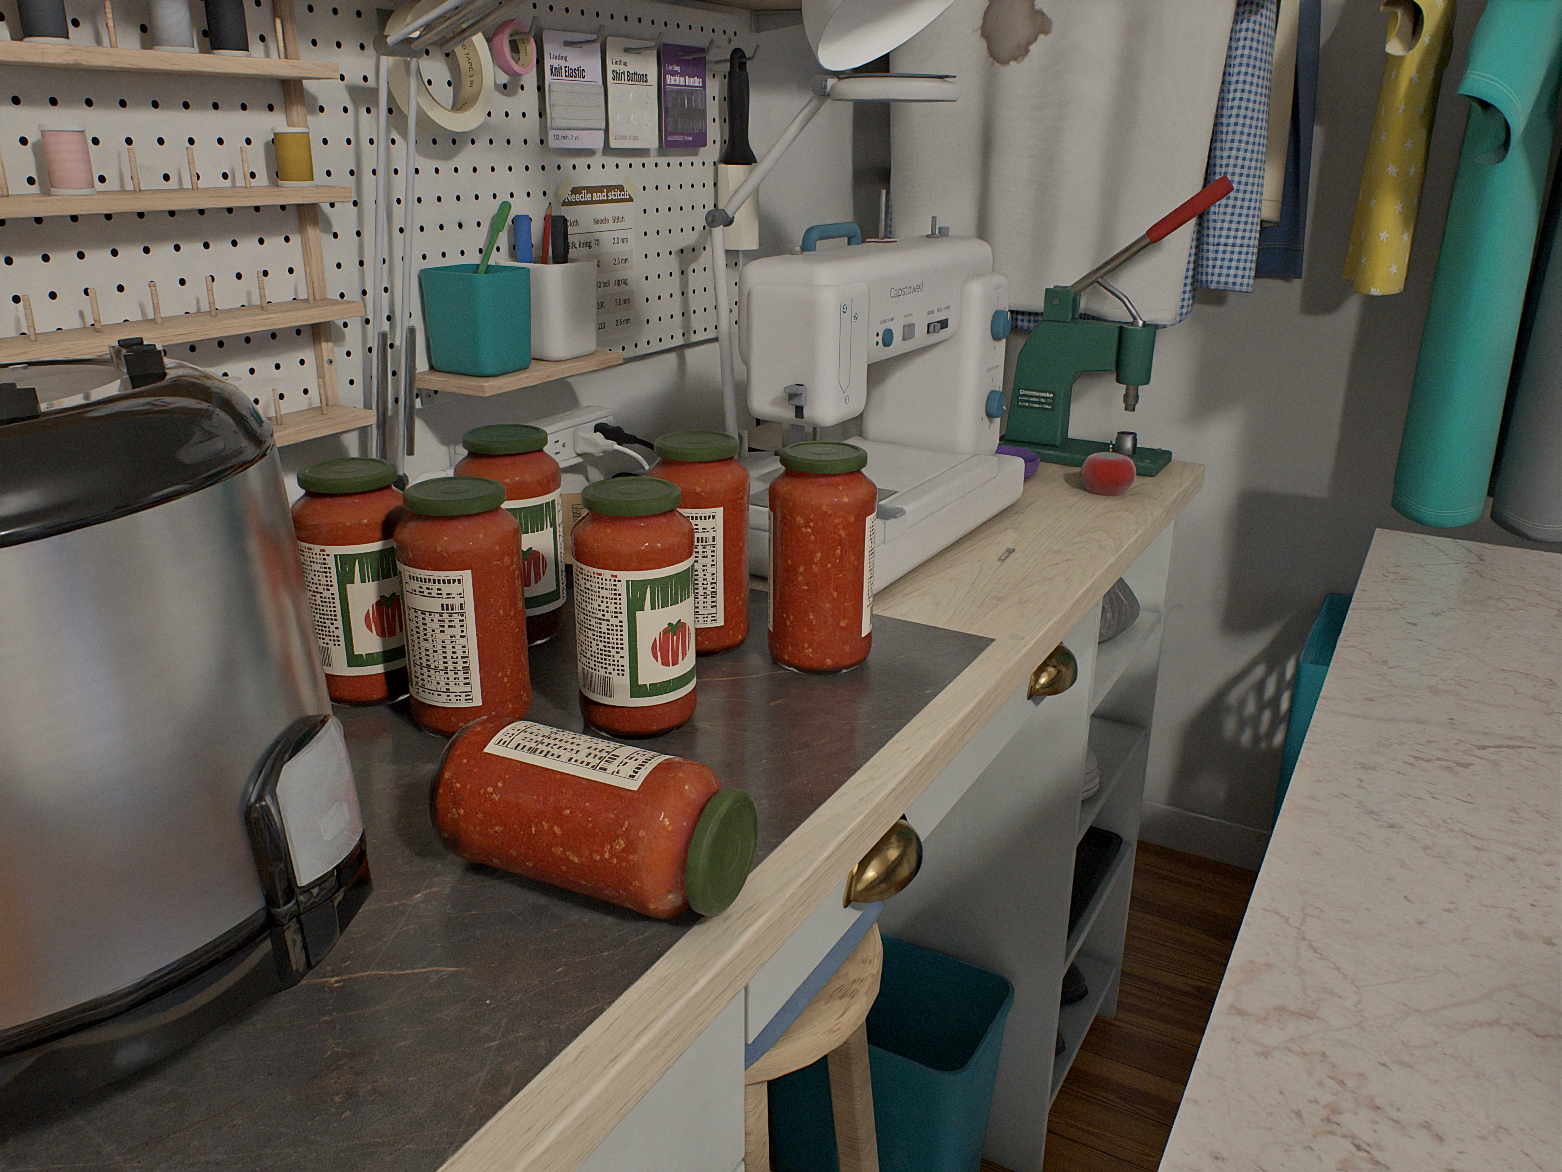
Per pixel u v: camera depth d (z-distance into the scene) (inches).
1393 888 23.39
